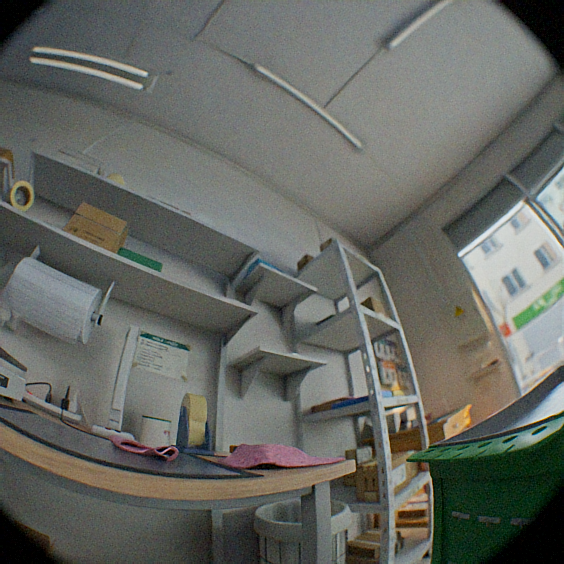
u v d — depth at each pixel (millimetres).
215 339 958
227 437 730
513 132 1213
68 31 541
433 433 785
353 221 2576
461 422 955
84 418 467
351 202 2370
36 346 465
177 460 292
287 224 1942
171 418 657
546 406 195
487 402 1083
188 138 1763
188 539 379
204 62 1228
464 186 1848
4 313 383
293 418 945
